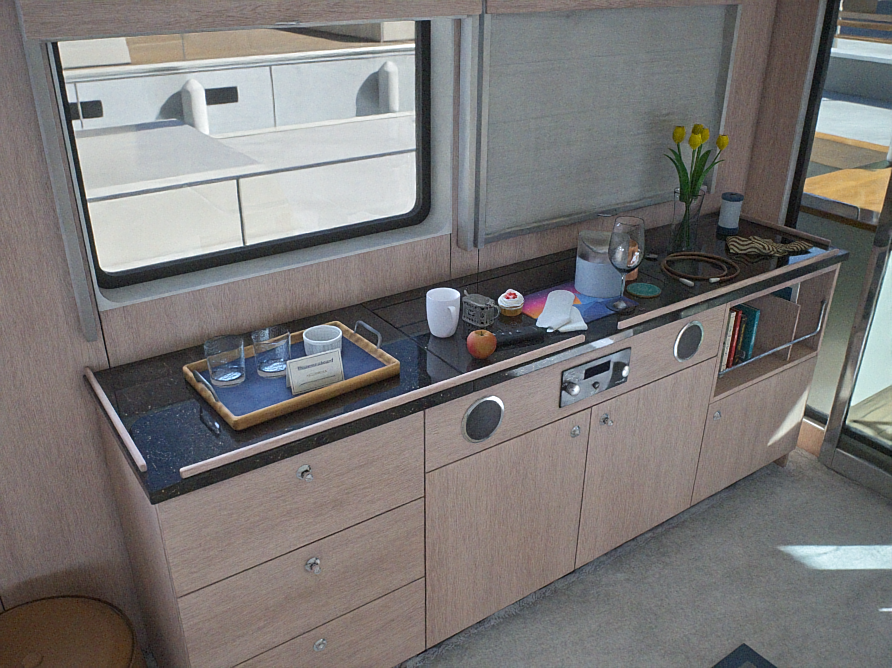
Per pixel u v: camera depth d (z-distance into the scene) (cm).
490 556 205.4
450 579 199.5
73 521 188.9
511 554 210.4
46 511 184.0
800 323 271.5
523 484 202.1
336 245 210.2
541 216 237.6
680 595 234.7
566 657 213.9
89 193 430.5
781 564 246.6
